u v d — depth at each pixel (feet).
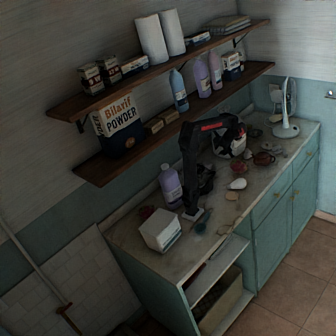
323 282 6.397
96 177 4.142
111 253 5.460
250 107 7.477
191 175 4.597
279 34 5.955
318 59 5.666
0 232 3.888
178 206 5.267
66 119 3.526
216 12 5.803
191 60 5.675
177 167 6.108
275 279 6.850
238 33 5.253
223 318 6.169
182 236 4.700
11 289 4.150
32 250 4.320
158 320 6.577
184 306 4.491
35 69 3.686
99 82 3.893
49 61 3.791
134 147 4.584
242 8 6.171
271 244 6.151
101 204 5.066
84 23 3.974
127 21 4.458
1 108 3.507
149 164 5.615
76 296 5.106
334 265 6.665
